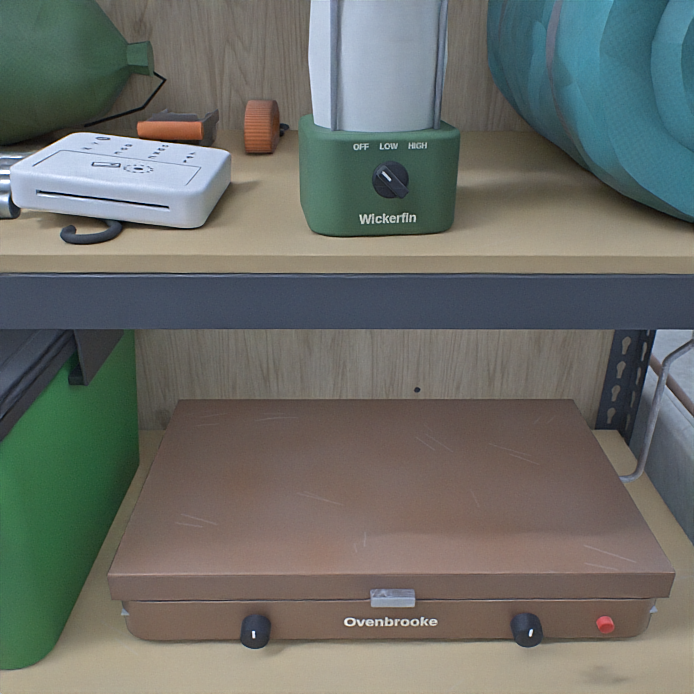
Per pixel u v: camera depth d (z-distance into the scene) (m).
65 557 0.641
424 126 0.407
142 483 0.859
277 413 0.831
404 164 0.399
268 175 0.569
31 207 0.419
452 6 0.751
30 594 0.579
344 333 0.933
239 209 0.473
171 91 0.788
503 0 0.622
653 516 0.809
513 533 0.644
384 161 0.396
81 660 0.626
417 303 0.398
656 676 0.615
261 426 0.805
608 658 0.632
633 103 0.385
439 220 0.420
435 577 0.601
